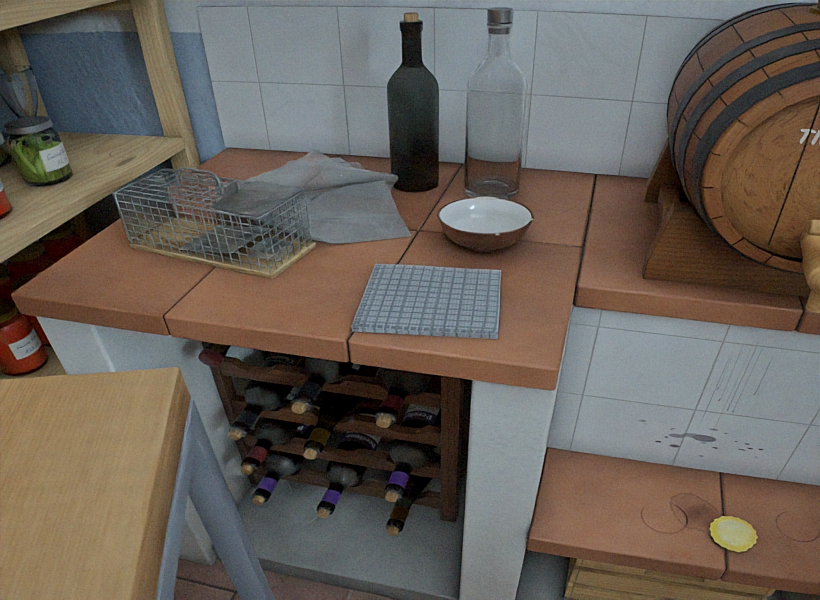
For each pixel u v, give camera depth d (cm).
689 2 91.2
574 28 96.9
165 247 90.5
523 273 84.6
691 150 68.3
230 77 115.9
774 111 59.2
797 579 83.7
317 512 135.5
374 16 102.8
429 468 122.9
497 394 75.7
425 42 103.8
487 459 84.2
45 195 100.1
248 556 56.0
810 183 64.5
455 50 103.5
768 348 82.6
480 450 83.3
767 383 86.4
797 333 80.1
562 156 111.4
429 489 140.3
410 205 102.3
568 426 101.2
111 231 96.9
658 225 95.5
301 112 117.4
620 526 92.3
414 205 102.3
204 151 129.0
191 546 125.7
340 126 117.5
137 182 89.1
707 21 91.6
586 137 108.1
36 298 81.8
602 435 100.8
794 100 58.0
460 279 82.4
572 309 86.1
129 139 121.4
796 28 64.9
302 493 139.8
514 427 78.8
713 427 94.2
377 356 73.5
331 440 153.1
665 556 87.7
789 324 78.1
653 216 98.0
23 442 36.9
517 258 87.8
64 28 117.5
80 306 80.5
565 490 98.2
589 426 100.1
